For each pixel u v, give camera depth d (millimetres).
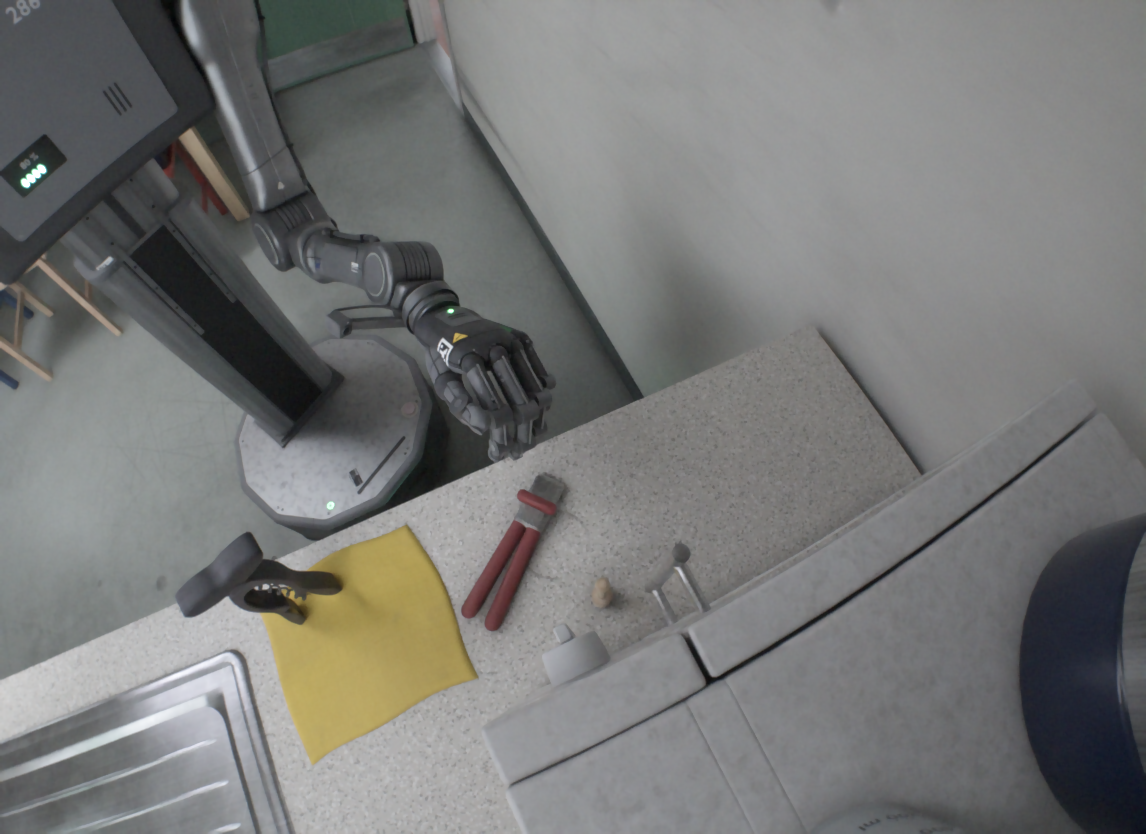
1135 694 155
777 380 612
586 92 1007
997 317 409
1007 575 249
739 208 718
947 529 275
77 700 442
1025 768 205
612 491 555
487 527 538
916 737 217
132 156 506
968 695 224
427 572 517
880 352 575
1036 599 235
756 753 218
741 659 239
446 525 539
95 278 680
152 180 689
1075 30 249
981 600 244
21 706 432
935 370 504
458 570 519
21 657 1232
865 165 478
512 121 1604
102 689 450
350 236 607
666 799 210
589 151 1134
